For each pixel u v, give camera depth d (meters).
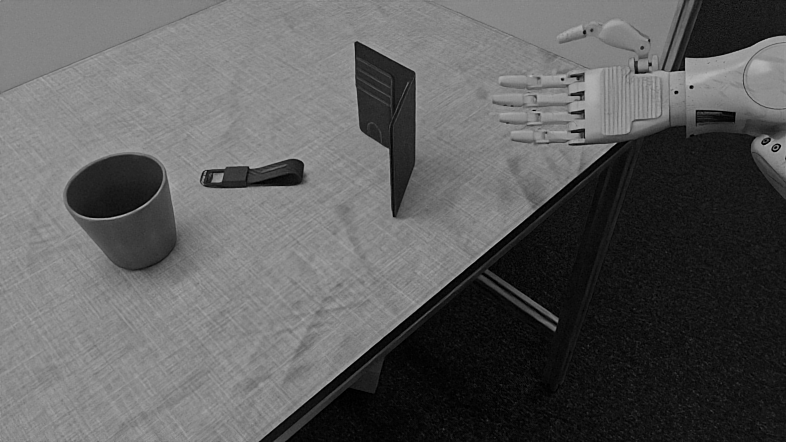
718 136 2.085
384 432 1.393
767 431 1.368
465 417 1.412
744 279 1.663
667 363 1.493
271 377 0.602
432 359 1.520
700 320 1.576
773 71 0.551
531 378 1.476
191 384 0.599
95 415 0.579
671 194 1.898
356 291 0.672
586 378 1.472
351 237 0.728
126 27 1.050
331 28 1.072
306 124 0.883
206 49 1.036
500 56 0.994
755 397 1.425
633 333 1.555
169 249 0.710
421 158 0.824
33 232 0.749
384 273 0.688
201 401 0.586
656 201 1.879
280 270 0.696
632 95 0.630
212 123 0.891
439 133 0.860
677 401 1.424
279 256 0.710
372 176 0.801
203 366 0.612
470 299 1.643
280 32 1.068
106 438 0.563
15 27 0.930
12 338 0.642
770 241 1.754
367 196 0.776
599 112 0.646
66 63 1.010
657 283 1.662
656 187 1.921
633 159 0.960
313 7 1.128
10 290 0.687
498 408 1.425
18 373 0.613
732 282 1.657
